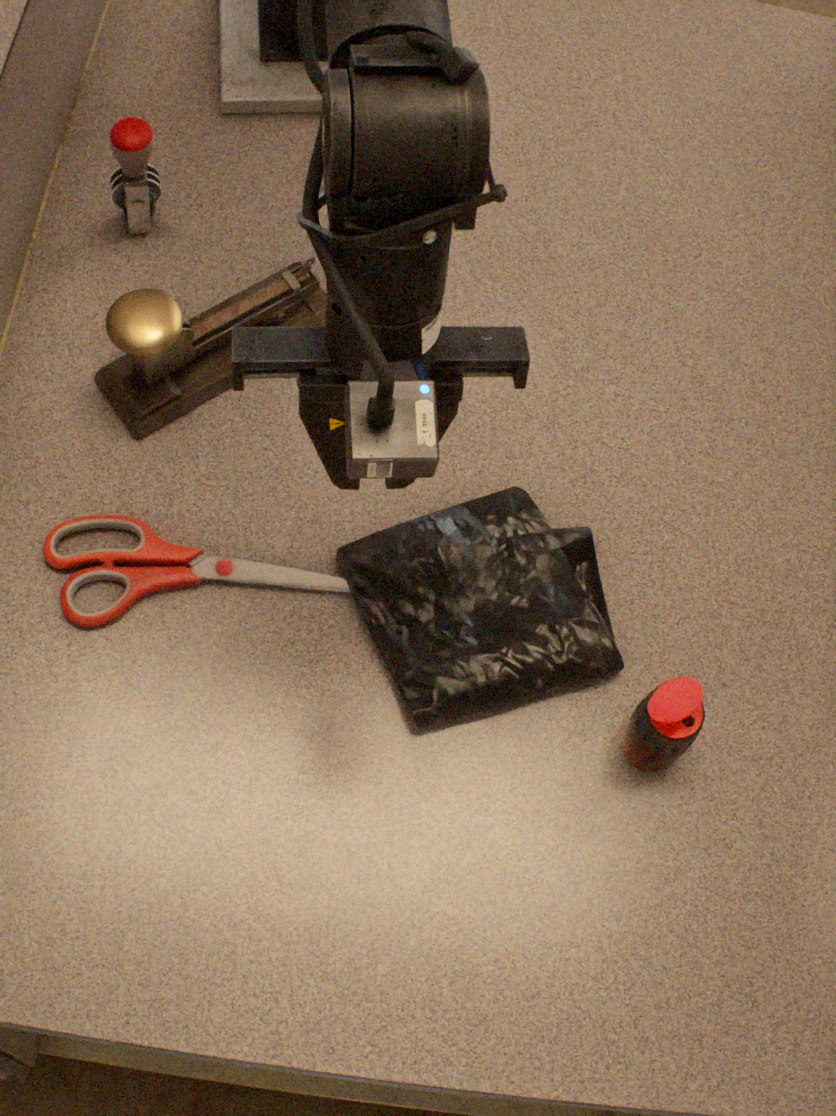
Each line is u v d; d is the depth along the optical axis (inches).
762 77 47.77
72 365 40.70
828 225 45.58
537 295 43.24
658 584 40.04
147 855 35.72
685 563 40.38
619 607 39.65
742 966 36.21
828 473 42.01
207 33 45.91
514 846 36.82
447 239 27.32
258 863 35.95
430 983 35.26
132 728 36.91
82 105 44.28
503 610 38.61
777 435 42.30
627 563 40.18
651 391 42.39
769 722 38.84
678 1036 35.36
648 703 35.81
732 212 45.31
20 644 37.43
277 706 37.56
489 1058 34.70
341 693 37.88
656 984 35.82
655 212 44.95
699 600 39.99
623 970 35.87
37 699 36.92
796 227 45.38
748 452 41.97
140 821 36.02
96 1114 66.49
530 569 39.18
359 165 25.16
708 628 39.70
